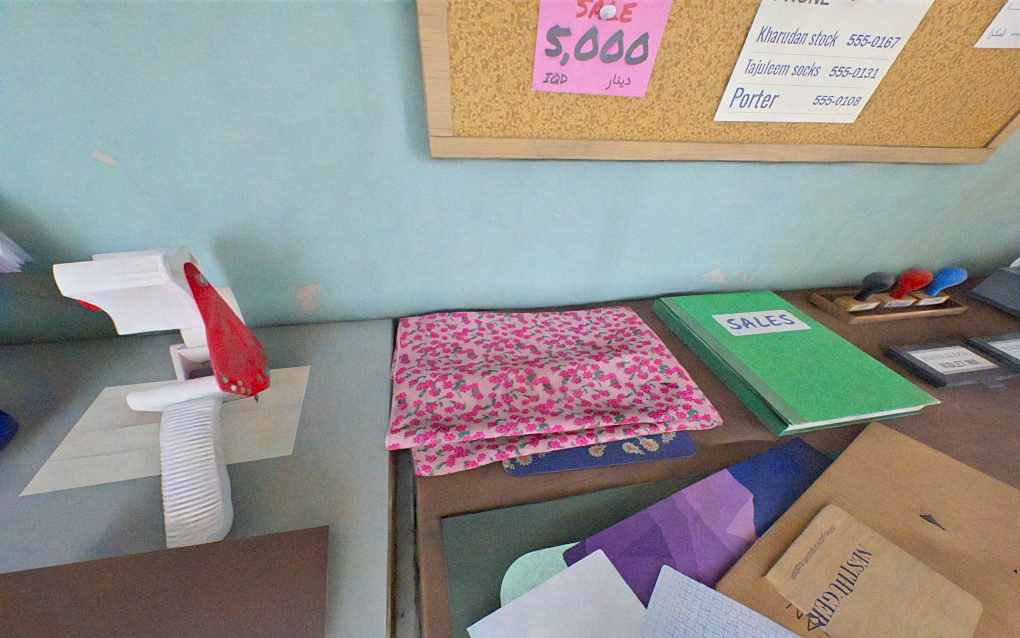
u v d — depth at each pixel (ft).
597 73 1.013
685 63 1.041
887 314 1.732
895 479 1.030
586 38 0.950
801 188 1.505
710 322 1.555
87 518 0.871
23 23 0.786
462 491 0.973
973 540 0.903
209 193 1.099
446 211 1.285
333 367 1.320
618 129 1.142
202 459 0.821
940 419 1.274
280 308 1.454
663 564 0.833
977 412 1.310
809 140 1.296
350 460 1.029
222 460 0.875
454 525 0.891
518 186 1.267
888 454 1.103
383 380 1.282
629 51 0.989
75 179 1.010
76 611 0.599
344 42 0.907
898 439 1.157
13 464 0.968
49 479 0.940
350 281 1.423
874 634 0.729
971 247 2.026
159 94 0.913
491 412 1.151
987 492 1.013
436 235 1.347
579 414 1.149
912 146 1.389
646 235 1.532
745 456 1.109
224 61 0.891
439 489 0.975
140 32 0.828
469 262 1.463
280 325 1.516
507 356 1.361
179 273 0.863
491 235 1.391
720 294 1.752
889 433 1.177
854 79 1.160
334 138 1.055
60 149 0.955
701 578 0.814
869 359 1.408
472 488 0.982
